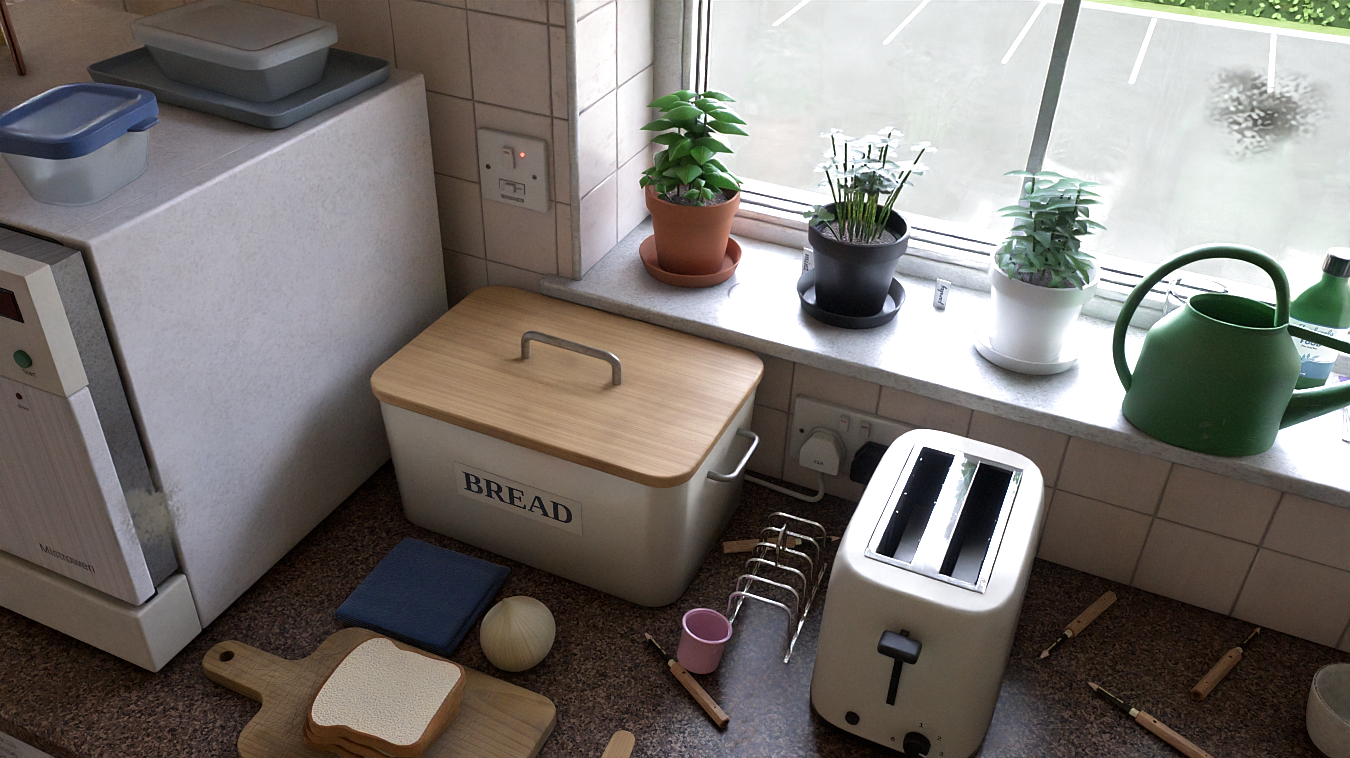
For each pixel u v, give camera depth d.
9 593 1.106
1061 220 1.134
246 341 1.059
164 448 0.999
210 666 1.069
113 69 1.159
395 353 1.291
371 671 1.020
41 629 1.124
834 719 1.032
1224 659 1.124
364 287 1.205
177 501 1.031
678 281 1.305
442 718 0.992
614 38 1.244
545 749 1.024
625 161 1.353
